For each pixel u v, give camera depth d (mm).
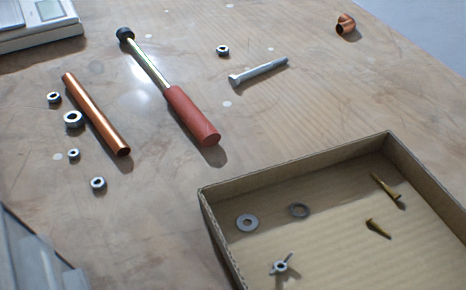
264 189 359
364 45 513
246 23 547
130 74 474
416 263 310
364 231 330
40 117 426
